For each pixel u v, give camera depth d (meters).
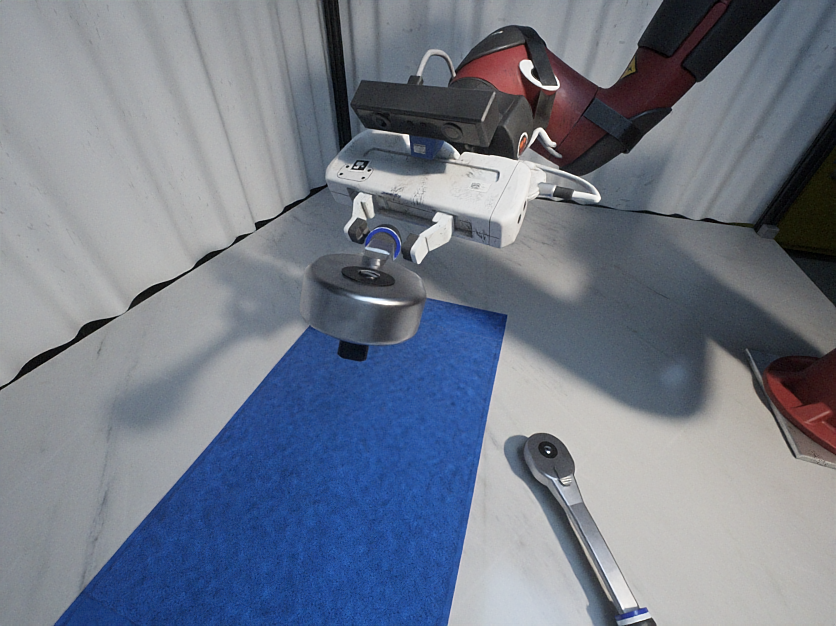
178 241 0.740
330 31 1.004
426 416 0.479
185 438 0.458
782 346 0.590
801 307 0.672
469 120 0.247
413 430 0.462
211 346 0.591
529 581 0.339
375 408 0.489
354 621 0.313
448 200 0.285
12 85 0.477
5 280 0.508
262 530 0.370
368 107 0.285
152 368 0.553
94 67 0.547
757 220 0.950
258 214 0.964
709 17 0.292
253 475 0.416
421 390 0.513
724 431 0.465
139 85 0.618
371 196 0.321
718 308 0.670
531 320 0.643
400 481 0.410
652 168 0.950
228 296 0.701
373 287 0.125
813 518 0.383
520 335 0.611
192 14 0.676
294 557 0.351
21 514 0.387
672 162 0.939
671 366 0.555
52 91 0.513
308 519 0.379
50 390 0.519
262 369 0.551
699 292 0.710
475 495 0.402
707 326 0.629
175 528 0.372
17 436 0.461
